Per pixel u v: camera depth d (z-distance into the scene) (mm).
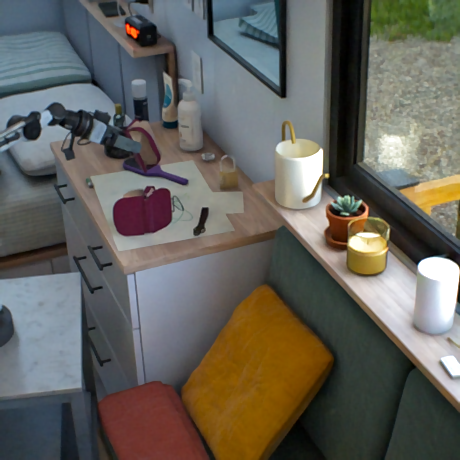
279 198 2091
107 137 2331
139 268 2258
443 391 1564
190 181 2596
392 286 1813
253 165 2554
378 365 1892
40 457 2371
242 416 2074
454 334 1678
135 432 2208
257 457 2046
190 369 2471
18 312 2406
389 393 1867
